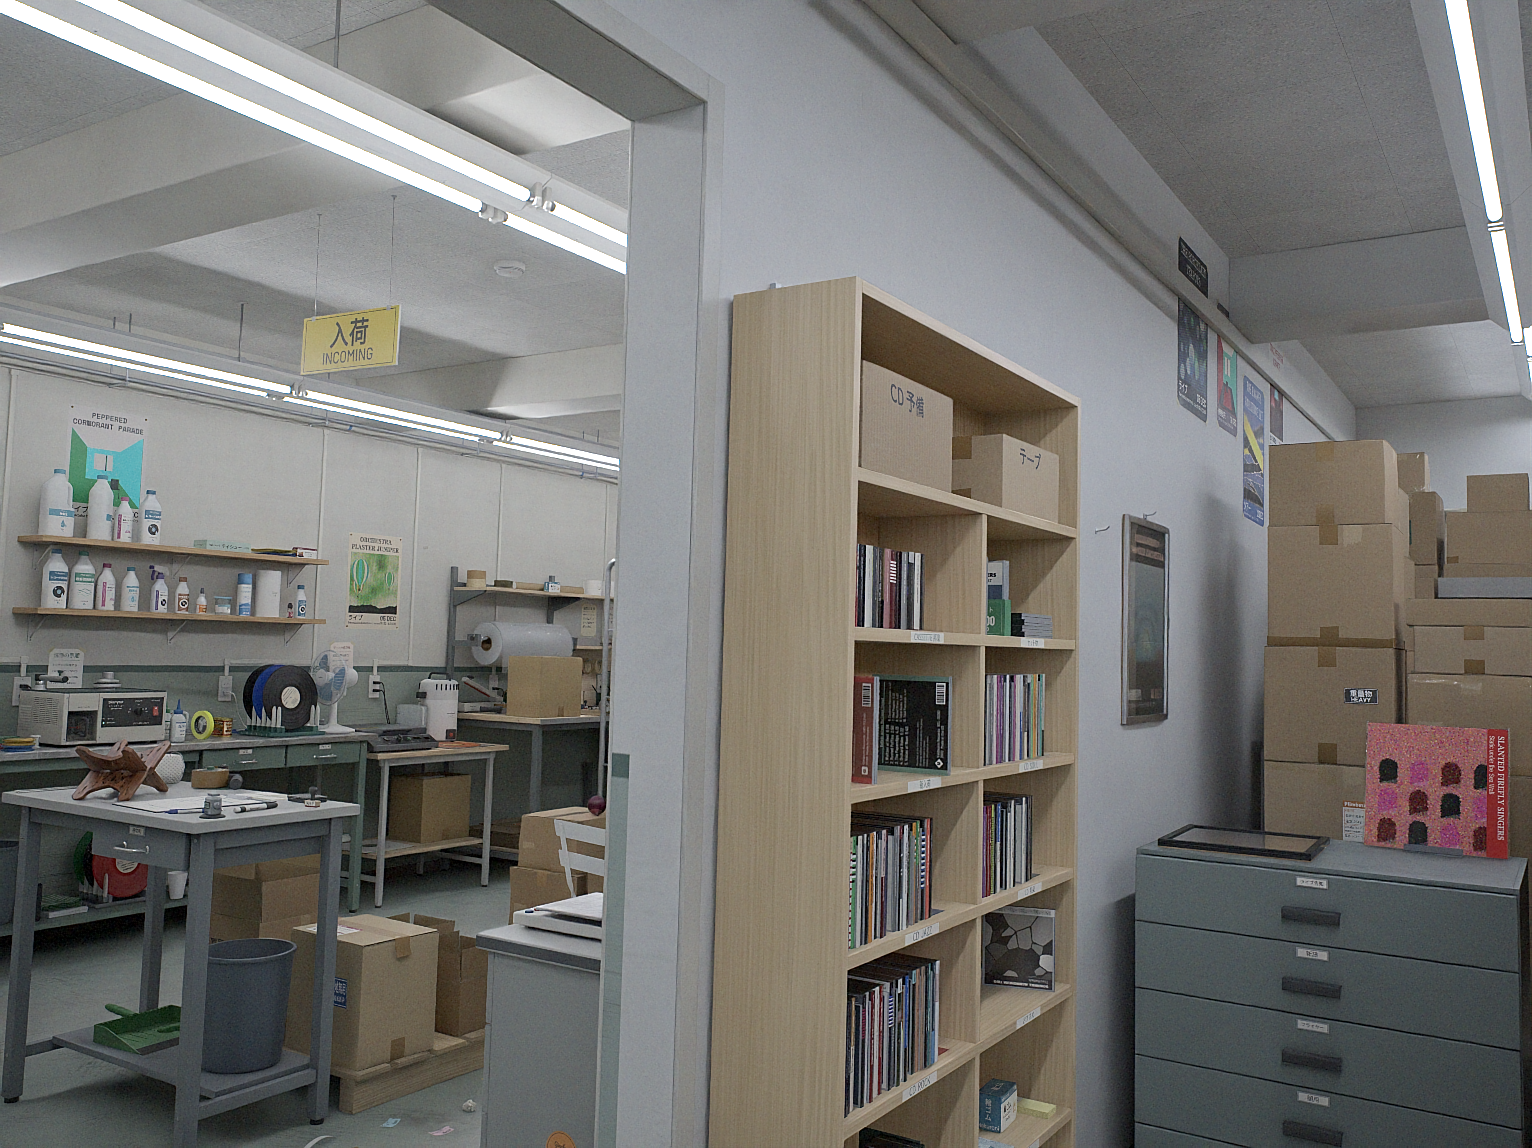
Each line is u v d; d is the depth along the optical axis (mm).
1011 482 2145
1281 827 3732
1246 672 4507
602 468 8532
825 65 2018
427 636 7207
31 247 3834
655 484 1725
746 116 1821
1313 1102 2812
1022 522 2151
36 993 4579
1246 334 4462
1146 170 3545
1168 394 3700
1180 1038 2976
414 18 2797
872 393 1711
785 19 1916
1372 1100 2759
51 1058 3889
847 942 1610
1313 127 3297
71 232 3679
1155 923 3029
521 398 6144
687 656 1674
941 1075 1842
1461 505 6565
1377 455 3689
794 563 1678
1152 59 2947
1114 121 3291
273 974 3375
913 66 2290
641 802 1696
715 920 1702
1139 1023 3029
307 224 4286
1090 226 3122
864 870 1685
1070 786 2351
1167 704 3581
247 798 3506
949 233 2411
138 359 4835
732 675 1717
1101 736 3127
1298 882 2863
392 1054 3621
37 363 5278
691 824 1665
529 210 3060
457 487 7420
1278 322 4295
